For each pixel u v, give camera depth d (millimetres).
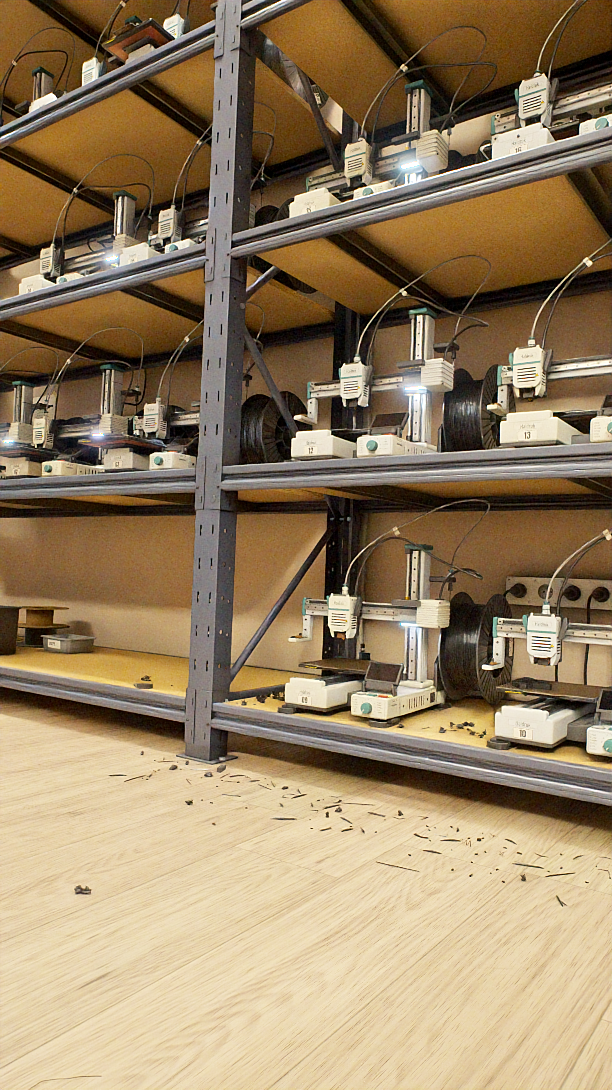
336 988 798
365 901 1013
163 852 1159
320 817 1353
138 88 2033
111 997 765
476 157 1720
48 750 1759
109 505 2697
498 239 1675
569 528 1922
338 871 1111
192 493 2168
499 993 800
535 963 866
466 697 1919
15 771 1573
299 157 2363
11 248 3089
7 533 3259
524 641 1972
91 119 2203
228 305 1739
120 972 813
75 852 1145
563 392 1948
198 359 2601
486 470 1367
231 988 790
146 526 2782
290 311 2191
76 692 1972
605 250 1710
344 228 1572
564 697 1425
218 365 1747
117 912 953
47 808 1345
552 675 1927
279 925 935
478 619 1712
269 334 2411
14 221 2885
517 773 1315
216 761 1701
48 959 834
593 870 1153
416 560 1698
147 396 2814
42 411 3162
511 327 2035
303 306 2145
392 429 1596
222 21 1792
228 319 1740
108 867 1093
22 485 2149
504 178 1375
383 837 1262
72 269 2405
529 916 986
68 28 2575
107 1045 689
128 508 2757
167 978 804
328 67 1937
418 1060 684
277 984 801
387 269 1848
